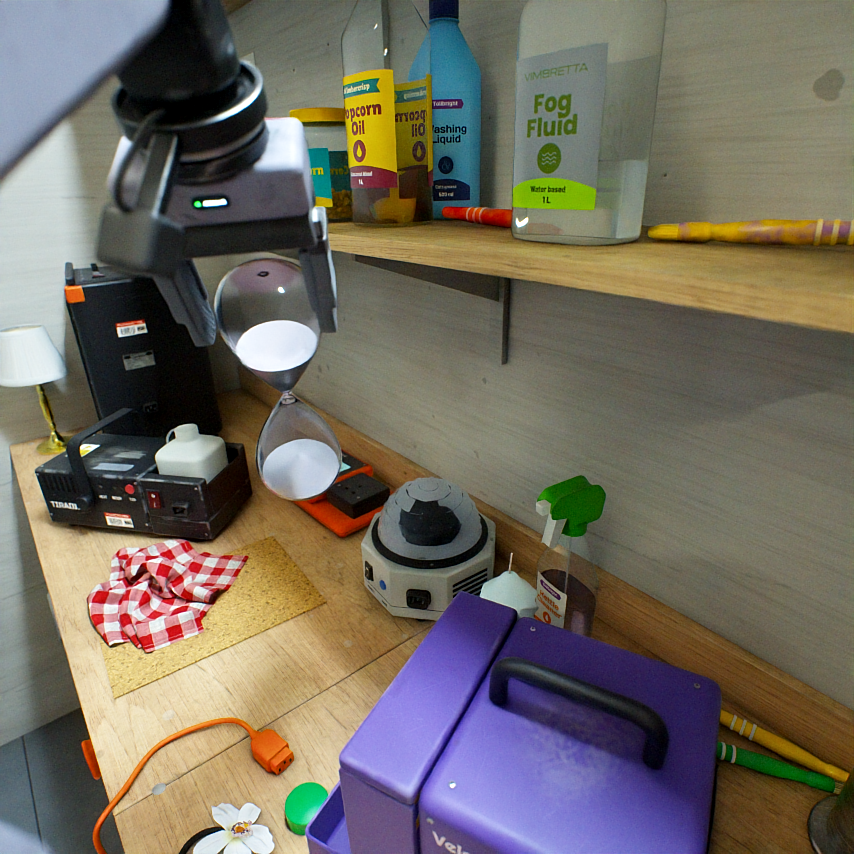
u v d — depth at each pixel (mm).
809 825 516
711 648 652
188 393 1278
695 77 515
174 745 619
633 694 429
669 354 615
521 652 470
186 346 1241
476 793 362
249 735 632
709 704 419
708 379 589
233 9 1125
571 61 389
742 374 560
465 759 384
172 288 331
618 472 715
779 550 579
